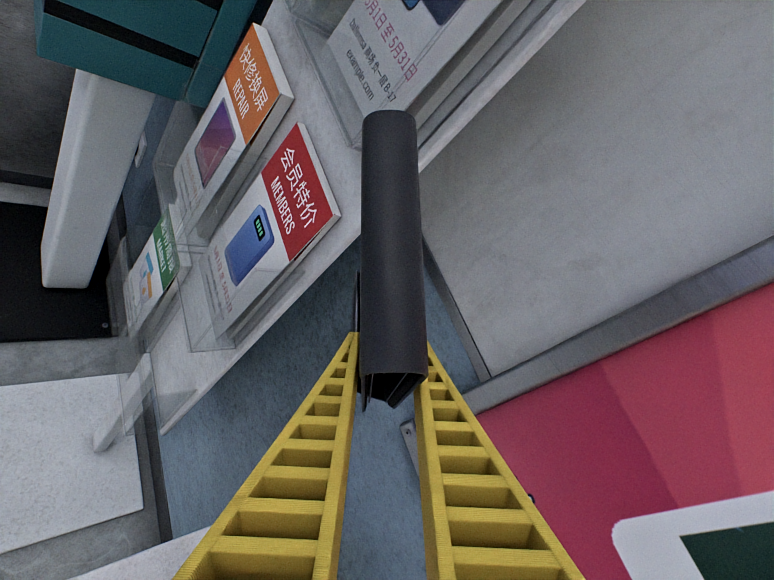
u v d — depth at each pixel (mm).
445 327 404
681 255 272
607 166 305
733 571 246
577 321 318
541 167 341
